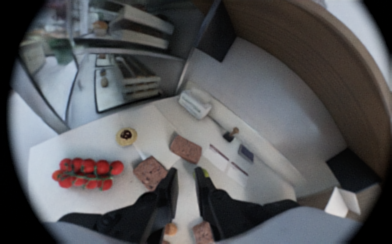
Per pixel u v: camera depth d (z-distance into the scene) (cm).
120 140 14.8
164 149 20.9
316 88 13.5
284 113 25.8
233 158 29.3
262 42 17.8
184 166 20.0
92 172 7.4
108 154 11.9
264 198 19.0
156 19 19.0
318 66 7.9
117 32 16.7
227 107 38.1
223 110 38.5
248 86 30.8
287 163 27.7
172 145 21.4
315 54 6.6
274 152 30.7
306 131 21.5
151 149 18.9
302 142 23.3
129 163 13.7
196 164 21.9
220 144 32.2
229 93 36.4
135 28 17.3
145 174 13.1
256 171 28.4
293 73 19.2
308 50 7.4
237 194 18.4
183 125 31.0
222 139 34.9
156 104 32.1
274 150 30.5
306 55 8.9
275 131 30.1
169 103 36.5
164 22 22.1
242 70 29.6
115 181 9.4
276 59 21.0
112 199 6.7
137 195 10.0
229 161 27.5
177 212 10.7
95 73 32.5
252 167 29.4
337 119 10.3
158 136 22.8
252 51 24.5
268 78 25.3
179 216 10.2
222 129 40.3
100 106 23.8
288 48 11.9
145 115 25.5
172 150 20.5
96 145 11.1
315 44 5.2
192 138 28.5
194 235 7.3
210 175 20.9
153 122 25.3
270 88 26.2
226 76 34.1
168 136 24.5
